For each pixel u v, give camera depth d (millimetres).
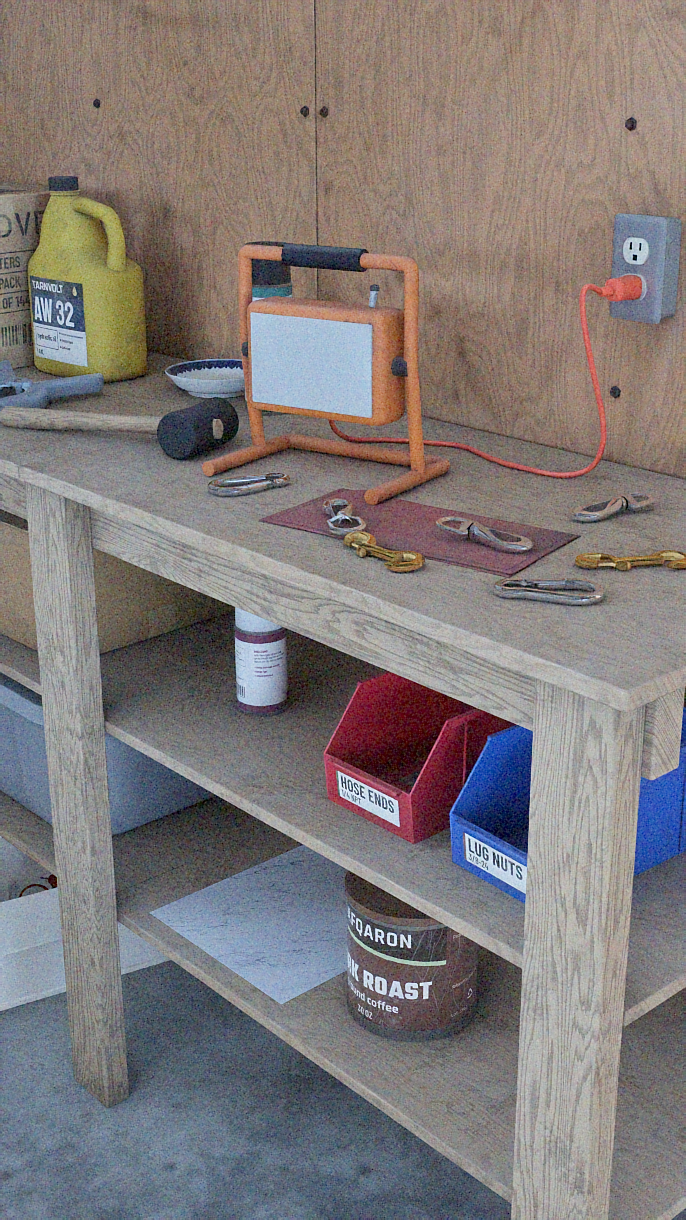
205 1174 1956
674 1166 1537
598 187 1704
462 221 1872
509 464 1740
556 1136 1370
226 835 2193
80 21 2380
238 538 1499
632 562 1401
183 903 2017
